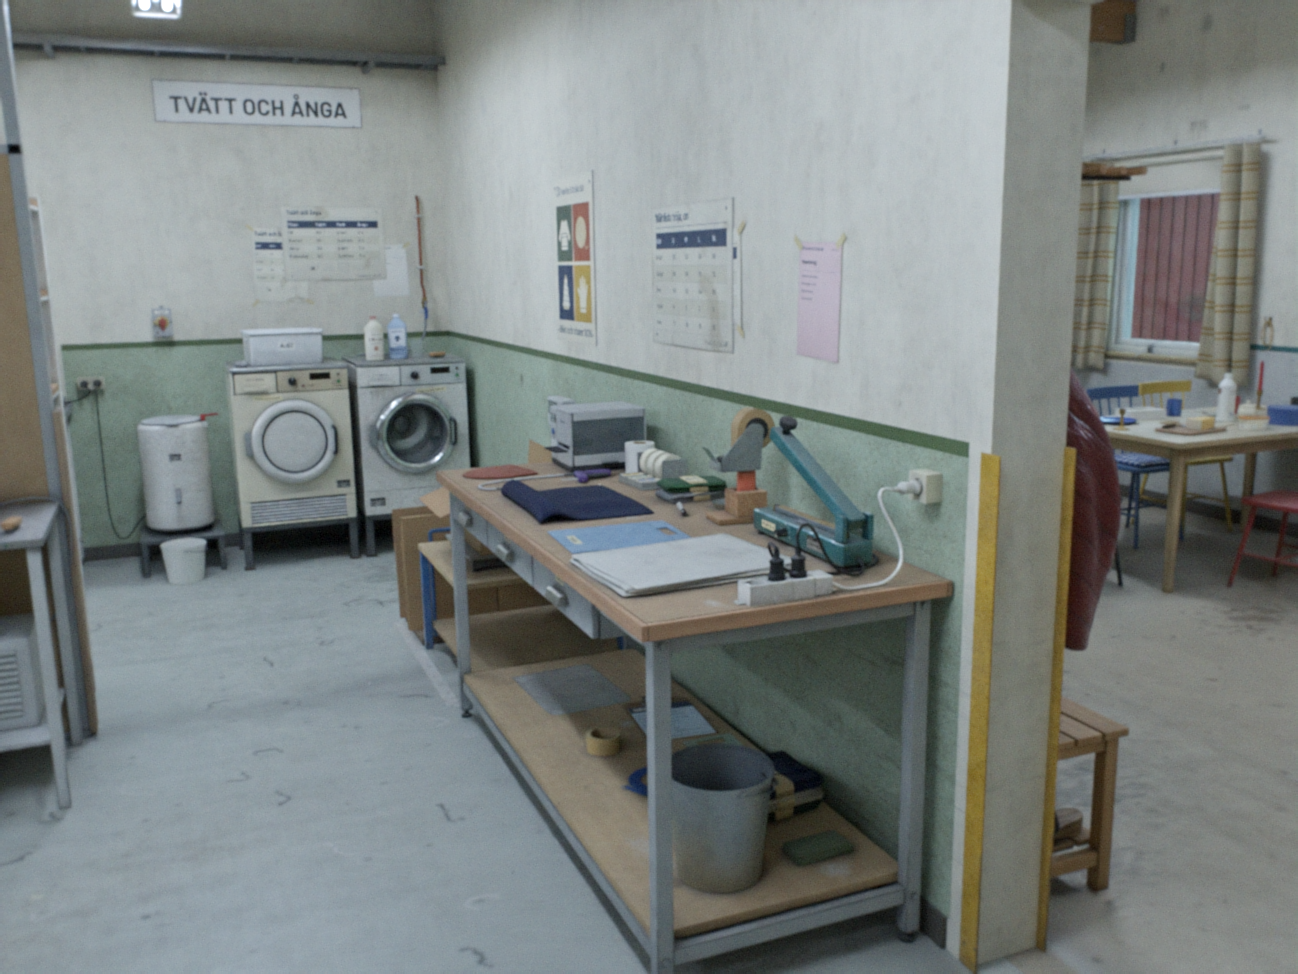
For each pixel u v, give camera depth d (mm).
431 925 2803
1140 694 4215
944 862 2654
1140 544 6408
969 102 2335
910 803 2623
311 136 6436
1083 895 2893
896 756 2801
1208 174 6825
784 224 3076
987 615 2425
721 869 2595
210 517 6173
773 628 2400
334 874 3045
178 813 3399
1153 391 6804
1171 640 4802
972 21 2305
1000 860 2588
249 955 2691
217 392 6480
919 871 2670
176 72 6116
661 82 3733
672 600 2400
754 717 3514
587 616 2654
